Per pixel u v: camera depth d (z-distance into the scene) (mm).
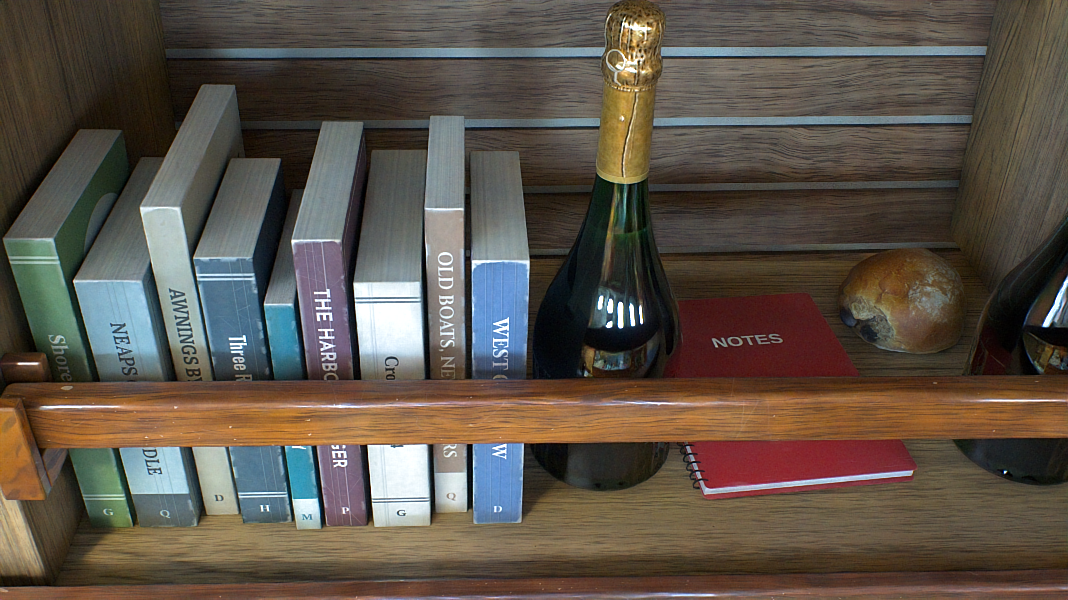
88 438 554
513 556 656
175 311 583
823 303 888
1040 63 823
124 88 755
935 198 973
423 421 557
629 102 574
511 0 865
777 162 945
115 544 655
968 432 580
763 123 935
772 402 562
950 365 824
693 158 937
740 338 826
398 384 560
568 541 667
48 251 545
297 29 861
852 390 566
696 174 944
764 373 791
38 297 562
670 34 888
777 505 698
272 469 645
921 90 927
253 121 898
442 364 612
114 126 734
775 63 906
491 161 650
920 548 671
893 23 899
